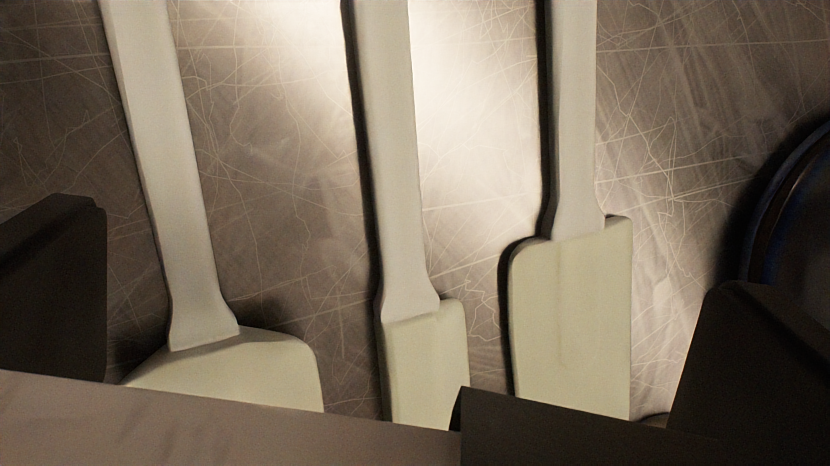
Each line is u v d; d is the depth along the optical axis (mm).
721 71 234
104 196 186
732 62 234
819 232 223
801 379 73
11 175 177
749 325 84
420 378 216
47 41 171
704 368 93
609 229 228
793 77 244
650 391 267
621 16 217
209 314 193
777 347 78
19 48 170
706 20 226
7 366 76
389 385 216
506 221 225
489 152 216
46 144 178
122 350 199
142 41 170
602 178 232
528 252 222
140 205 189
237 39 184
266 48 187
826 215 222
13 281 75
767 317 84
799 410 73
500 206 223
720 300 91
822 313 222
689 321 262
